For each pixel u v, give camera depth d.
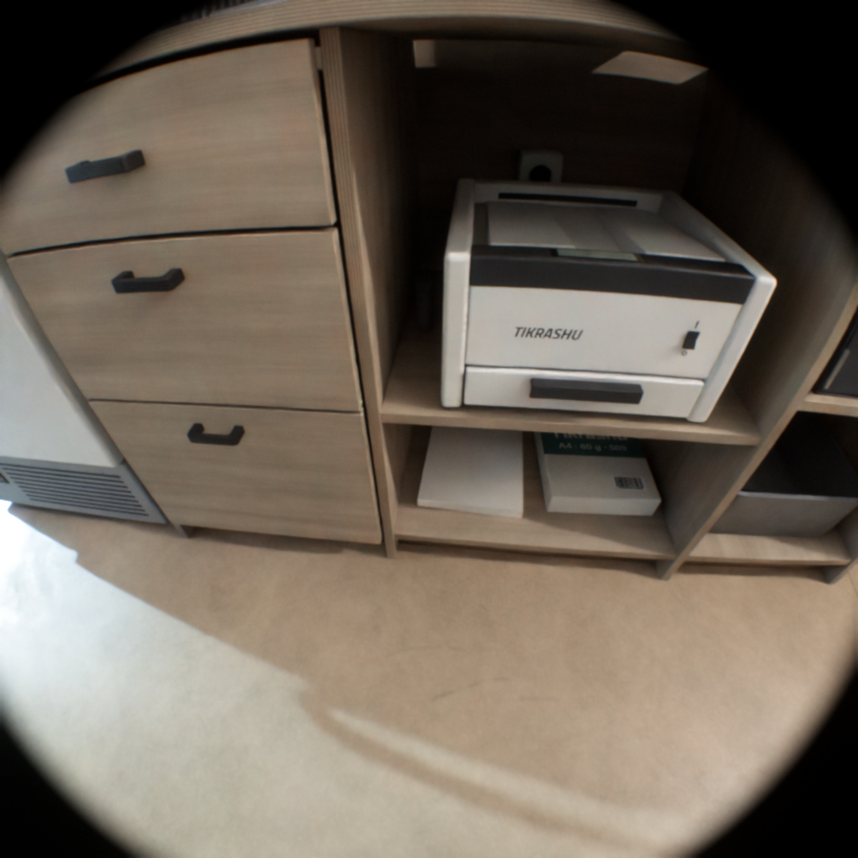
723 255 0.479
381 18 0.276
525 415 0.597
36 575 0.871
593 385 0.531
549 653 0.749
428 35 0.504
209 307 0.490
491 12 0.265
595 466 0.869
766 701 0.654
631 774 0.603
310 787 0.611
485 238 0.570
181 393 0.596
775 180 0.503
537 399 0.569
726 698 0.668
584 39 0.447
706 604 0.793
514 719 0.675
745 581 0.820
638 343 0.496
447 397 0.587
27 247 0.448
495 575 0.861
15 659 0.733
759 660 0.707
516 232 0.511
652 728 0.648
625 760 0.619
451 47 0.679
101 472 0.818
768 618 0.761
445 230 0.923
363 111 0.402
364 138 0.416
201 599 0.838
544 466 0.889
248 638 0.782
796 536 0.780
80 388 0.613
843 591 0.778
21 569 0.881
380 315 0.568
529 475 0.926
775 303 0.529
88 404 0.684
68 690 0.701
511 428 0.601
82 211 0.415
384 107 0.492
